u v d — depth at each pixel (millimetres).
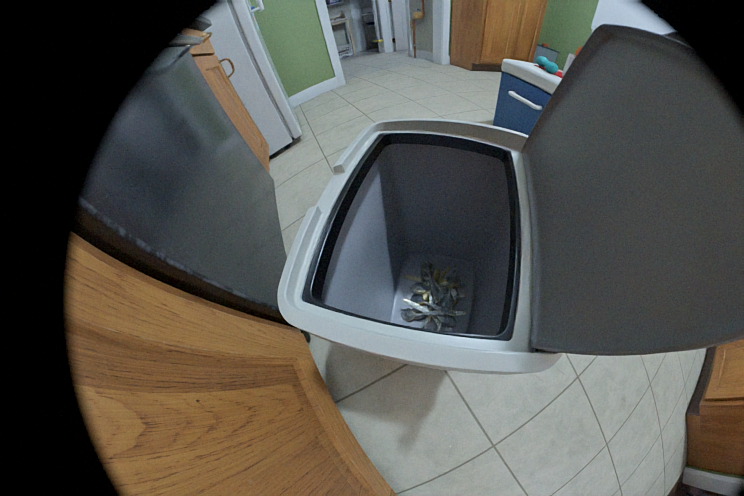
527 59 950
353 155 194
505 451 420
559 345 118
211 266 168
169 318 88
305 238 159
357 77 1103
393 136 217
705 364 391
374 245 328
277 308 311
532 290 159
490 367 124
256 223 335
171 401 61
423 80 982
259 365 215
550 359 122
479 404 457
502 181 270
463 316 506
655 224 54
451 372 480
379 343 130
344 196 181
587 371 466
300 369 303
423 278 519
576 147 112
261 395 183
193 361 108
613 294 82
